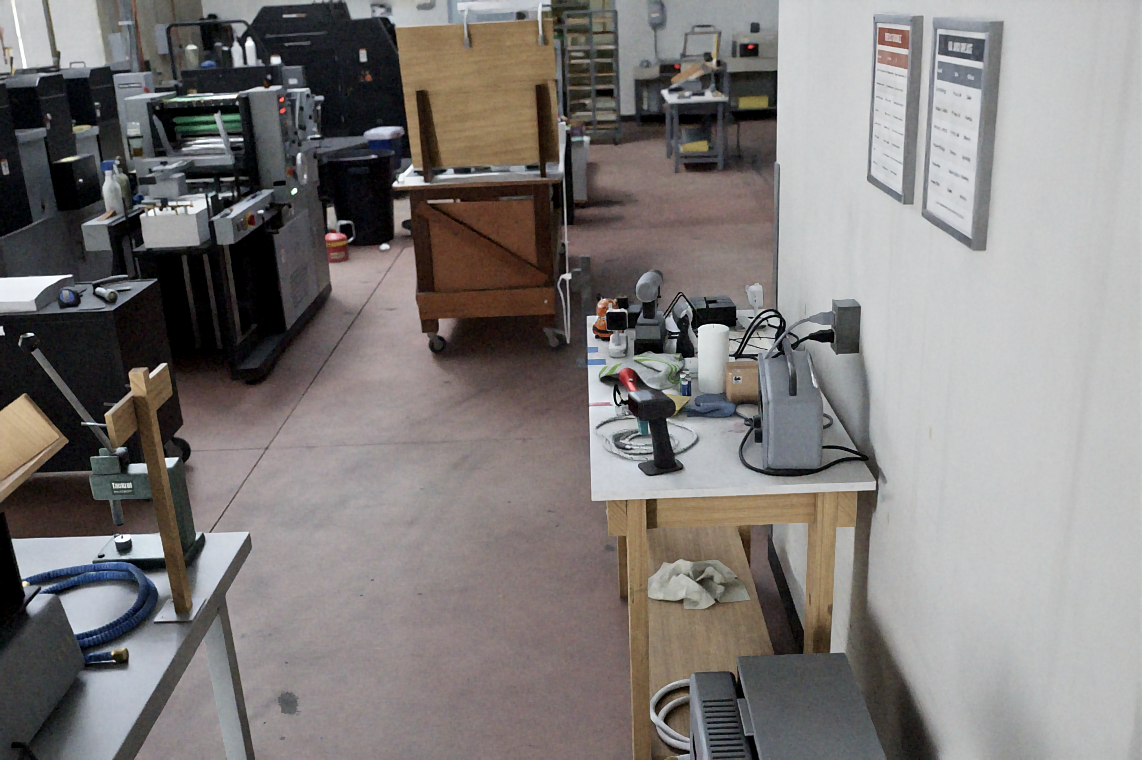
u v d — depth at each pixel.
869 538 2.231
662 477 2.123
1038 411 1.350
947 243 1.671
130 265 7.600
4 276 5.961
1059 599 1.305
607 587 3.462
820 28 2.491
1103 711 1.195
